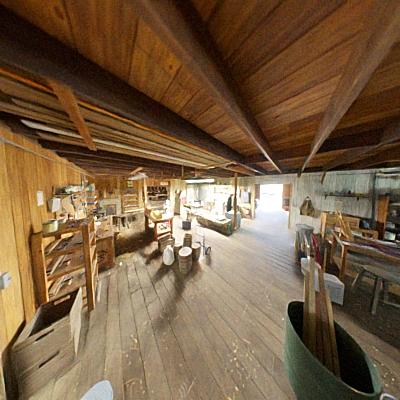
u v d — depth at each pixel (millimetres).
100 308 1509
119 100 675
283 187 7916
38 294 1156
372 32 386
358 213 3072
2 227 843
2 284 778
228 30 463
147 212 4034
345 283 1922
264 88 737
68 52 518
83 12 417
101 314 1439
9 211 907
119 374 984
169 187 9112
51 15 425
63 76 510
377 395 624
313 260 1258
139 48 526
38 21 441
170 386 927
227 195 6534
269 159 1905
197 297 1665
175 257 2534
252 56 555
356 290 1794
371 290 1797
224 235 3742
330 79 672
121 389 912
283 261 2472
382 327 1324
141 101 771
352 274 1894
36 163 1269
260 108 928
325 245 3154
